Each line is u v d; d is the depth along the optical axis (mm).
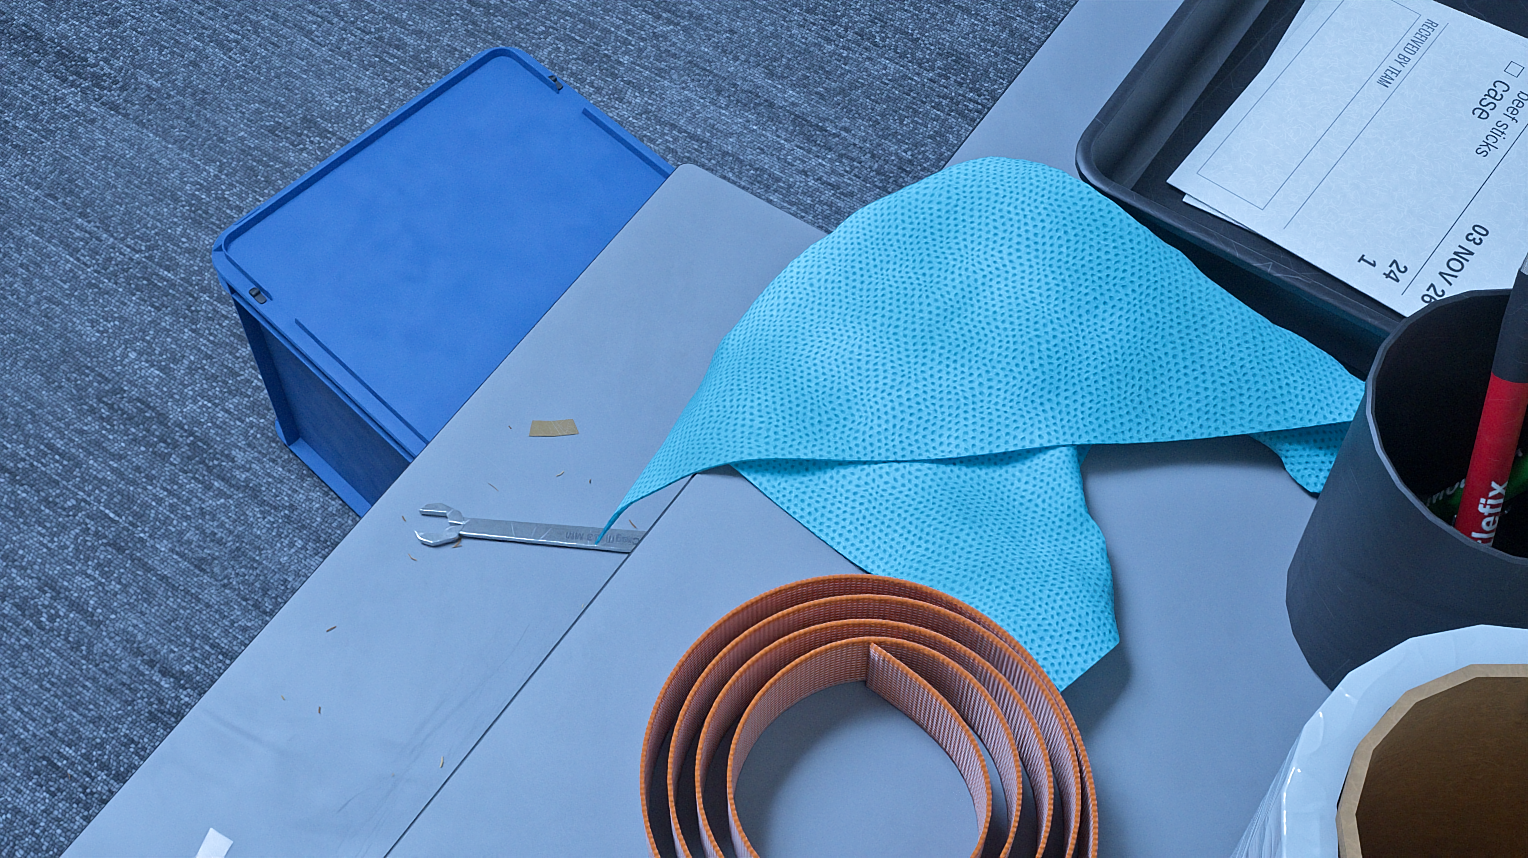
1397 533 482
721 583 570
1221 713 548
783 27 2515
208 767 1011
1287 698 550
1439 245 629
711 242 1193
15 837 1935
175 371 2233
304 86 2464
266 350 2025
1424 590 487
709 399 611
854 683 553
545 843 528
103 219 2351
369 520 1090
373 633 1052
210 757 1014
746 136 2417
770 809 533
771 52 2492
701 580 571
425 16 2527
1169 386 589
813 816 532
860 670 547
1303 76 668
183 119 2436
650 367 1144
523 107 2022
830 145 2409
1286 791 397
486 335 1869
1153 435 585
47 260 2319
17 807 1952
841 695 551
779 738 544
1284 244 629
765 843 528
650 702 550
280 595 2080
